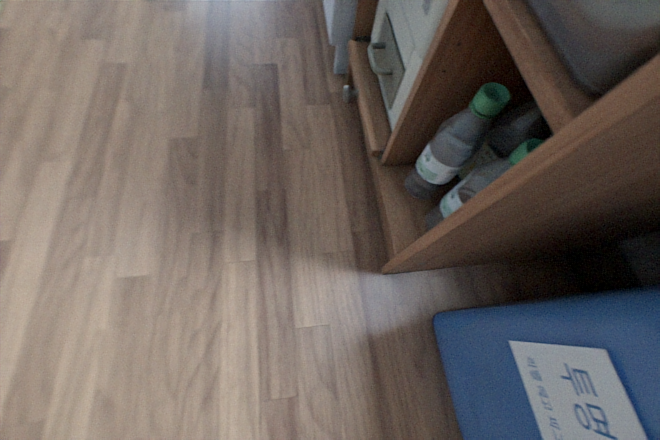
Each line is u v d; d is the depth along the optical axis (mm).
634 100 114
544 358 246
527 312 274
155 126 618
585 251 512
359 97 531
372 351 467
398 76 434
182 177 573
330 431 421
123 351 445
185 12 772
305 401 434
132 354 444
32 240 504
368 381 450
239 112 647
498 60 303
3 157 566
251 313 479
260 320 475
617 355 191
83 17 740
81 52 690
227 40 739
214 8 787
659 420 170
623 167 168
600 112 127
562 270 544
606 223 312
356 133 644
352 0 554
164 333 459
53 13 739
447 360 443
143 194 553
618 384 188
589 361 206
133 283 486
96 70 671
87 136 597
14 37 696
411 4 365
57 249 501
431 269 522
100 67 675
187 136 613
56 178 555
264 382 440
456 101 357
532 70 173
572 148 141
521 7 187
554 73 163
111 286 482
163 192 557
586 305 217
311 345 465
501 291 520
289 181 584
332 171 600
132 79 667
